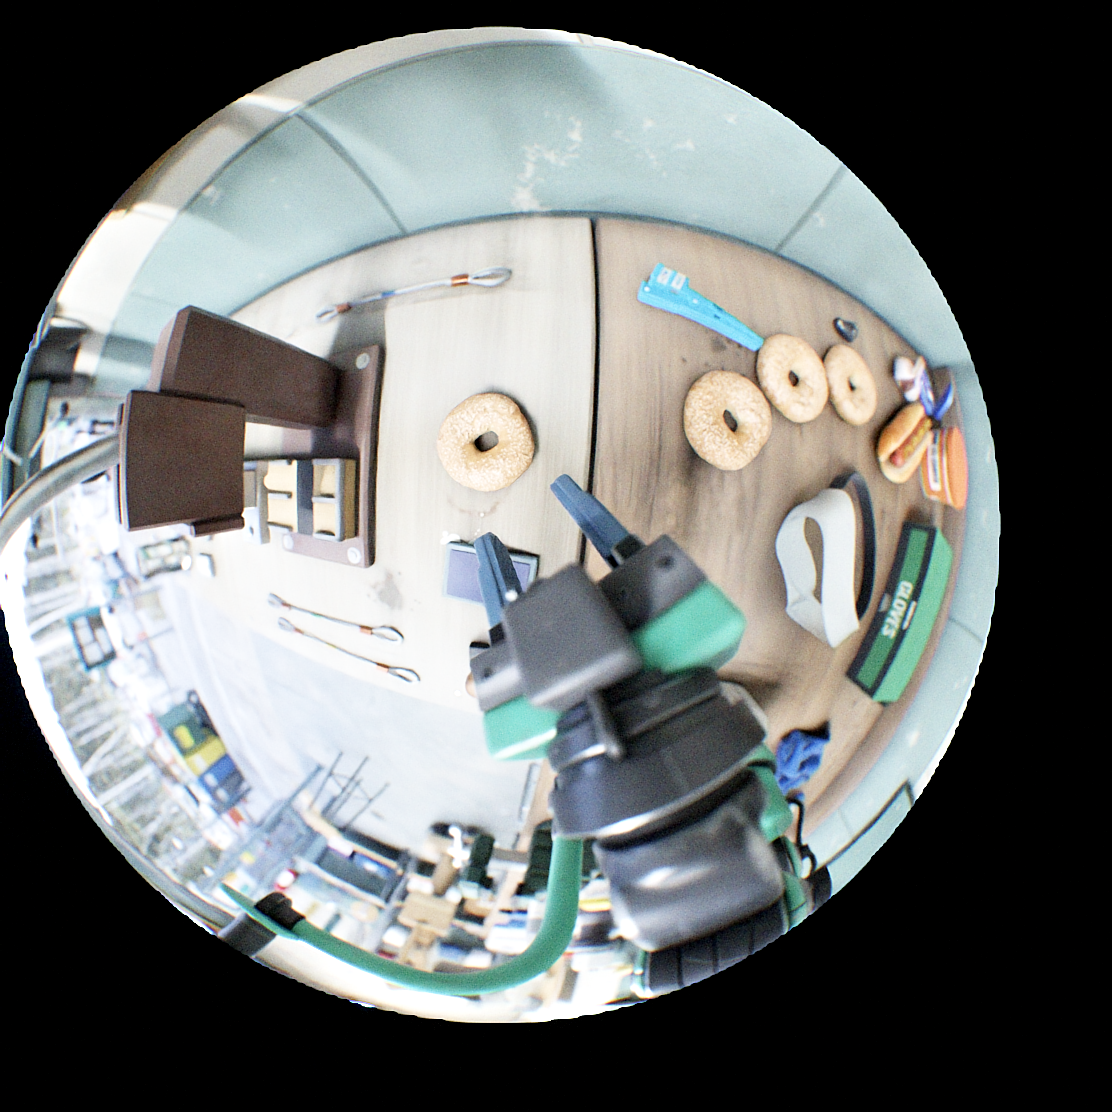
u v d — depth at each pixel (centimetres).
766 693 22.6
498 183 16.7
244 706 211.1
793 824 21.3
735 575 22.5
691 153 7.9
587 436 24.0
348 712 162.1
